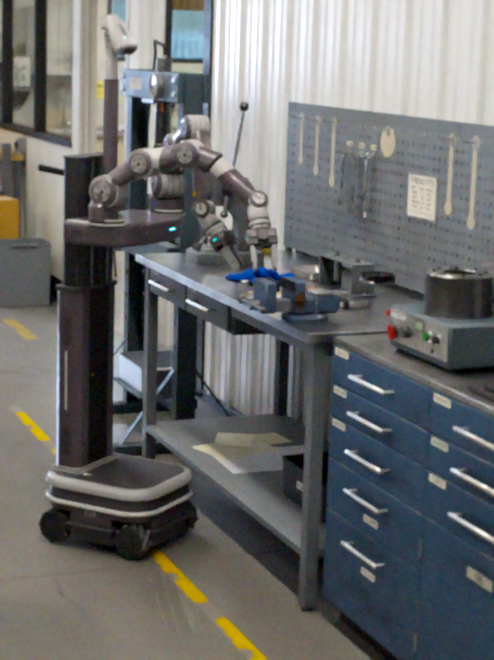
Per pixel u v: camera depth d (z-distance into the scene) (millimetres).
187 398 6339
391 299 5060
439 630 3852
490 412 3570
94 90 9352
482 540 3630
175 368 6312
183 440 5818
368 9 5461
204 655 4267
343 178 5565
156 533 5037
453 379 3858
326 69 5868
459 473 3649
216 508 5625
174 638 4383
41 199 10368
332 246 5741
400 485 4023
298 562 5064
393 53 5322
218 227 4842
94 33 9282
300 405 6225
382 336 4404
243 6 6630
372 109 5504
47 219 10234
